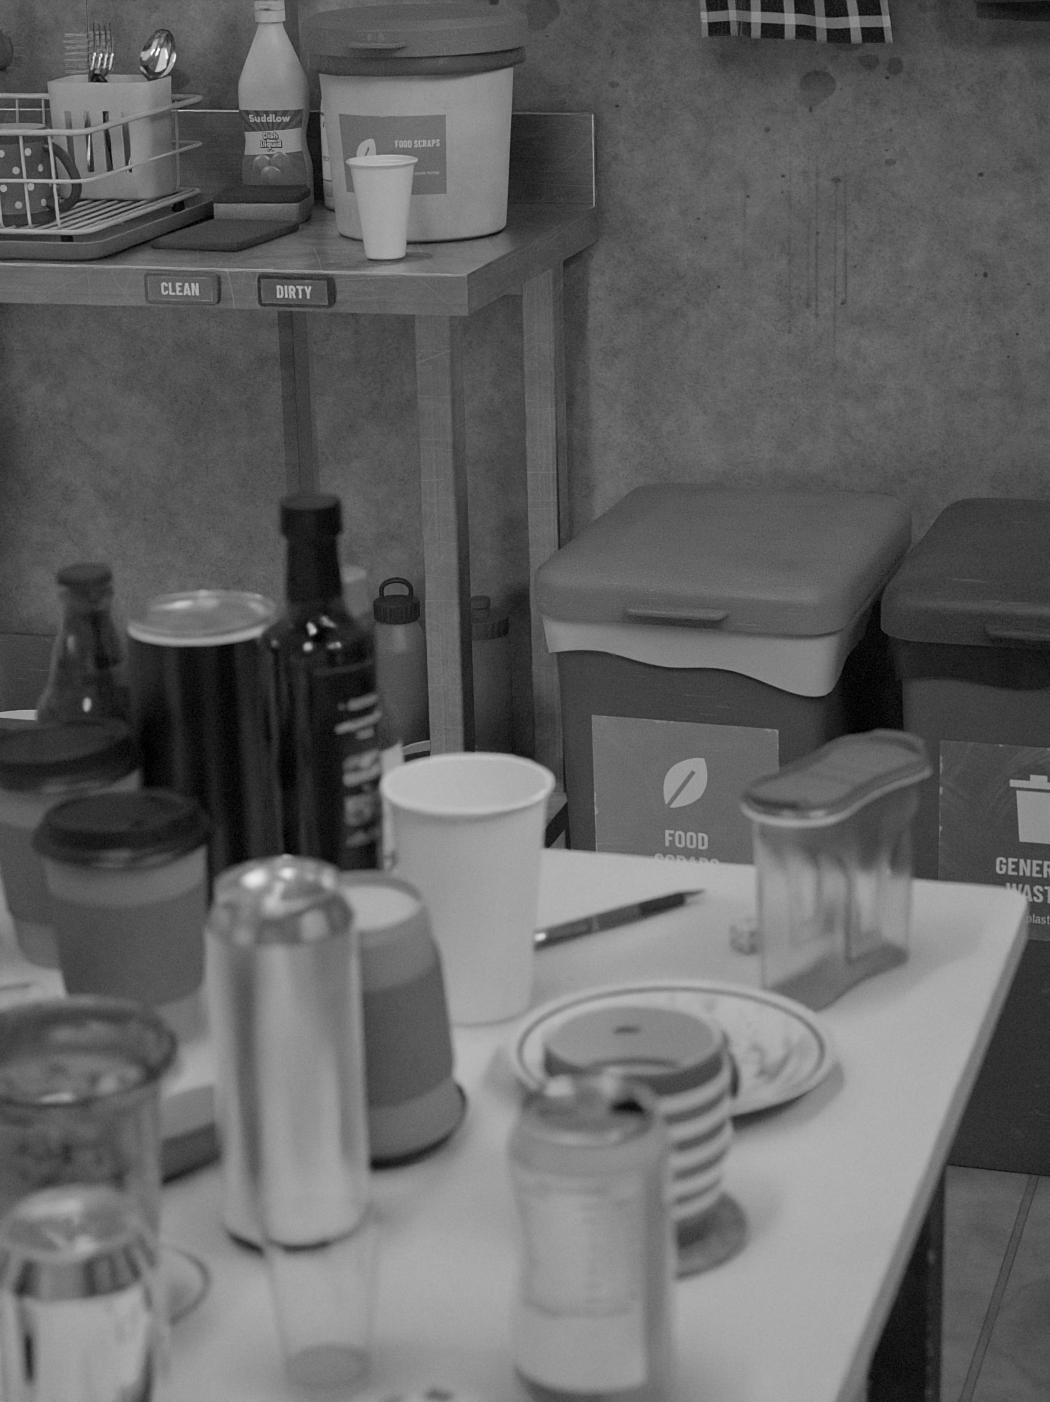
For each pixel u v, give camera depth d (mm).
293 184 3230
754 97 3139
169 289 2897
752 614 2822
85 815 1515
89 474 3510
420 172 2967
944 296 3143
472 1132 1429
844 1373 1209
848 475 3234
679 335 3243
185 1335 1251
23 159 2943
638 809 2950
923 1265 1718
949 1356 2630
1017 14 2980
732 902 1706
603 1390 1158
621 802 2954
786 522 3005
